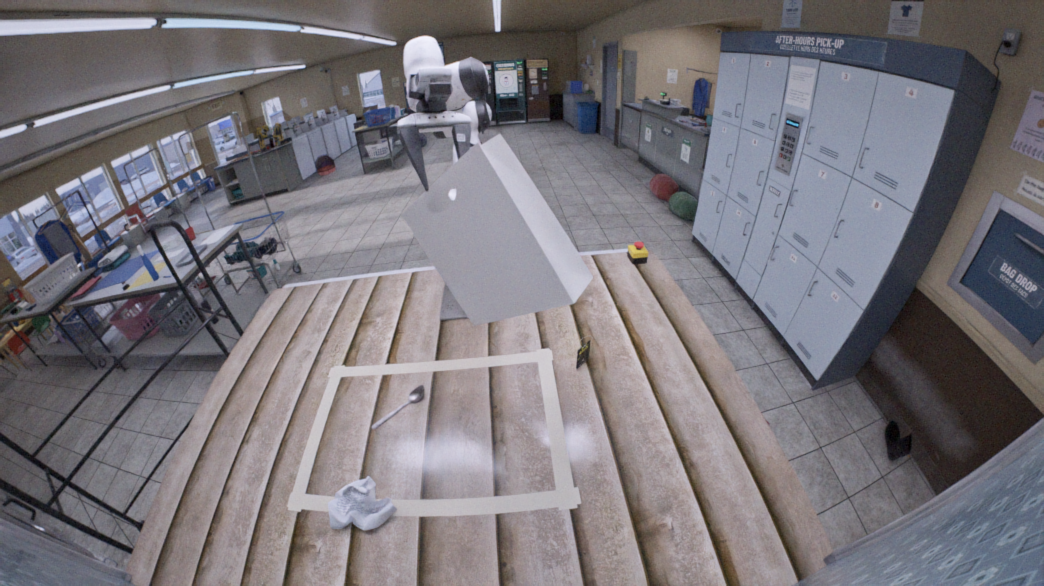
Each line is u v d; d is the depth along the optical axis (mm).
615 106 5927
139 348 1703
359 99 8241
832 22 1298
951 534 134
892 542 264
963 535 114
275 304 1234
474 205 550
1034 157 434
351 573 495
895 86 816
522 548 564
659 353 971
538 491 664
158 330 1891
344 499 603
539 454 738
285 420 788
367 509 601
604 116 6914
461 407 849
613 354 979
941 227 950
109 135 3569
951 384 938
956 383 908
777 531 518
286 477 651
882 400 1410
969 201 796
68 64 805
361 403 852
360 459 715
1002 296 670
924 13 697
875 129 997
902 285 1164
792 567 447
